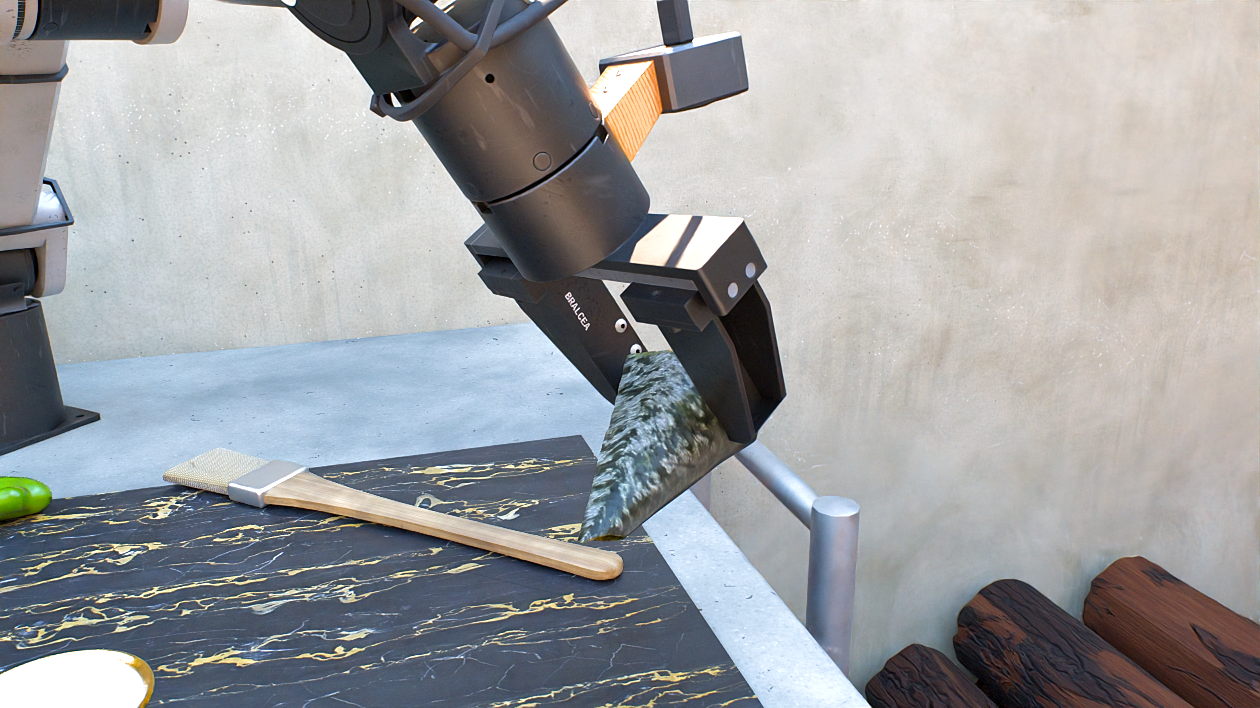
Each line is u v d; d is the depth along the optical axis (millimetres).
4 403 653
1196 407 1262
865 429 1121
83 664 317
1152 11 1072
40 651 432
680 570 498
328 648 432
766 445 1086
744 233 316
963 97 1033
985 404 1160
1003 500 1212
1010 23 1024
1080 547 1273
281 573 494
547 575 490
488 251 407
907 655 1181
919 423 1141
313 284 894
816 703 397
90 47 789
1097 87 1080
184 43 808
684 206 977
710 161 972
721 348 336
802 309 1051
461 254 926
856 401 1106
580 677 410
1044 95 1061
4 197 593
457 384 778
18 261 647
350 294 907
